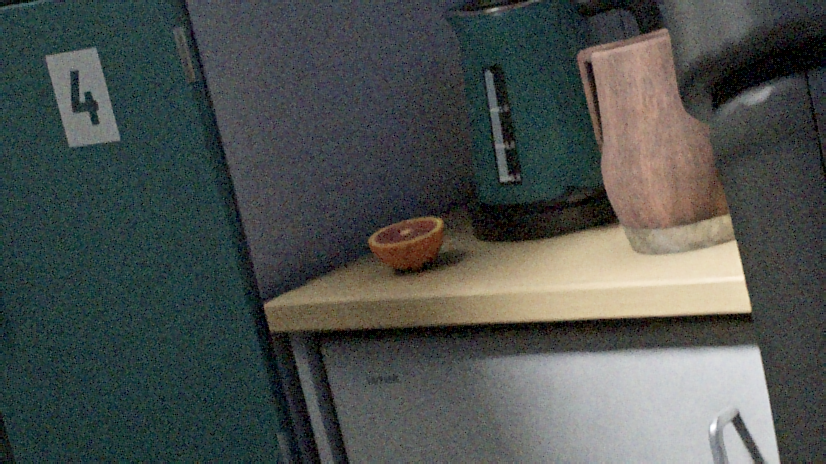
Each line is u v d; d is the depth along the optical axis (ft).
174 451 6.776
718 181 5.642
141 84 6.385
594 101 6.017
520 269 5.985
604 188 6.340
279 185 6.524
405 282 6.170
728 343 5.508
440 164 7.165
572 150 6.305
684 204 5.652
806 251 2.536
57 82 6.594
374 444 6.365
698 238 5.690
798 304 2.539
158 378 6.720
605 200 6.301
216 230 6.380
